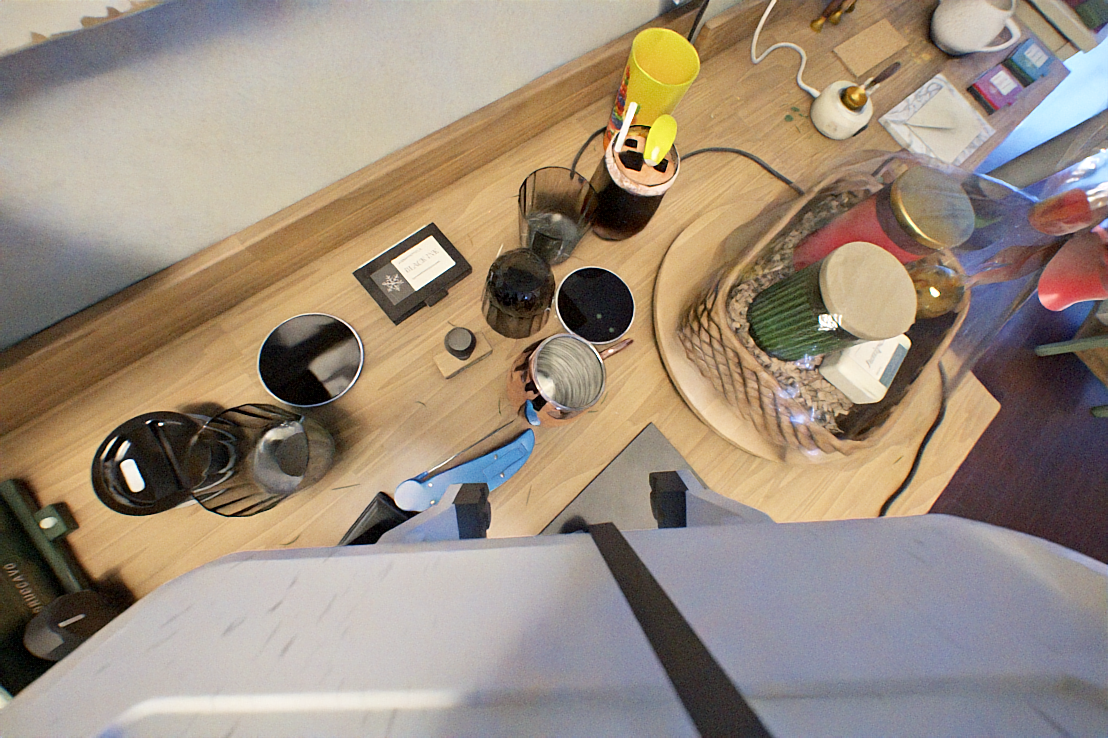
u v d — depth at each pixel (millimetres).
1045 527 1568
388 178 382
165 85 228
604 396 433
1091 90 2342
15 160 212
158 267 320
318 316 391
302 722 55
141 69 215
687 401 417
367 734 52
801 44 700
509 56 383
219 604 76
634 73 395
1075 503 1621
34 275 264
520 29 365
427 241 421
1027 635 55
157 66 219
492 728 52
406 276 408
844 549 76
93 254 278
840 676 52
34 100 198
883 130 686
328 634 67
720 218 469
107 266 292
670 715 51
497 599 71
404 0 276
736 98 641
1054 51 1158
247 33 233
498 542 89
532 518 391
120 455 311
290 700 56
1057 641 54
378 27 280
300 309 398
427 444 389
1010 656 53
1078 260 222
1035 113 2192
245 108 266
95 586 320
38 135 210
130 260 300
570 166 495
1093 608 58
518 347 429
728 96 640
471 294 433
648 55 428
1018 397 1698
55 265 268
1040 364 1765
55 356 302
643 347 455
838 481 459
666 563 76
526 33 374
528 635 63
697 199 518
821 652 56
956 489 1536
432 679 57
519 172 480
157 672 62
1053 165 1550
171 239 307
